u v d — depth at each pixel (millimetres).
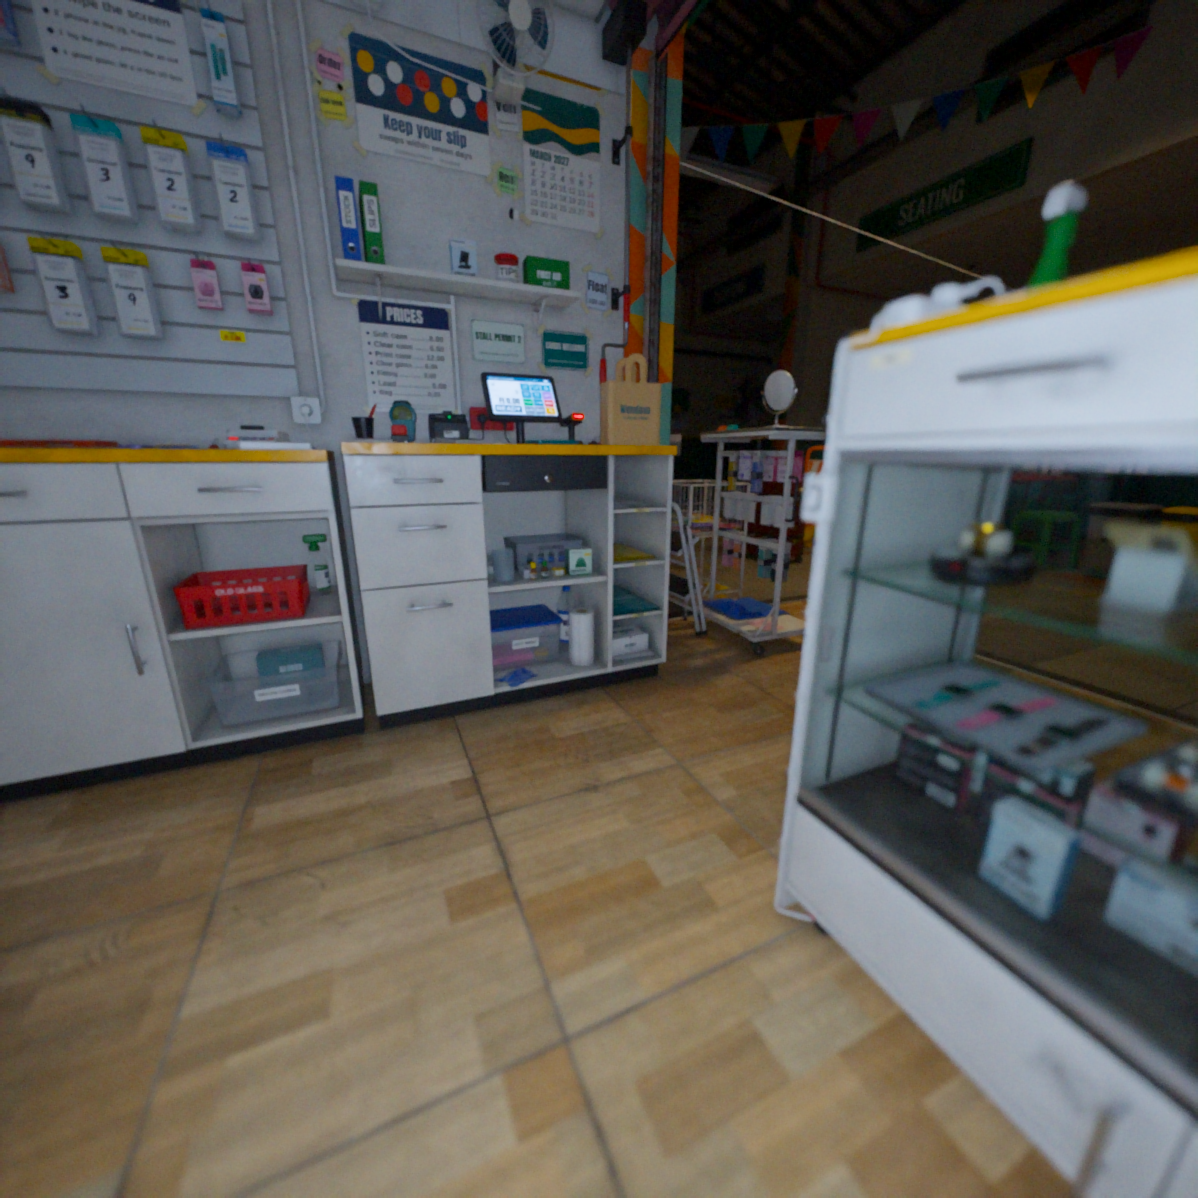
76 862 1163
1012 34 3865
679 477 8719
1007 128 3957
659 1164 671
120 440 1586
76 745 1340
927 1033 823
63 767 1340
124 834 1248
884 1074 769
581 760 1555
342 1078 762
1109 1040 552
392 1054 793
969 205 4226
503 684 1839
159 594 1366
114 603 1300
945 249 4834
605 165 1962
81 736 1340
